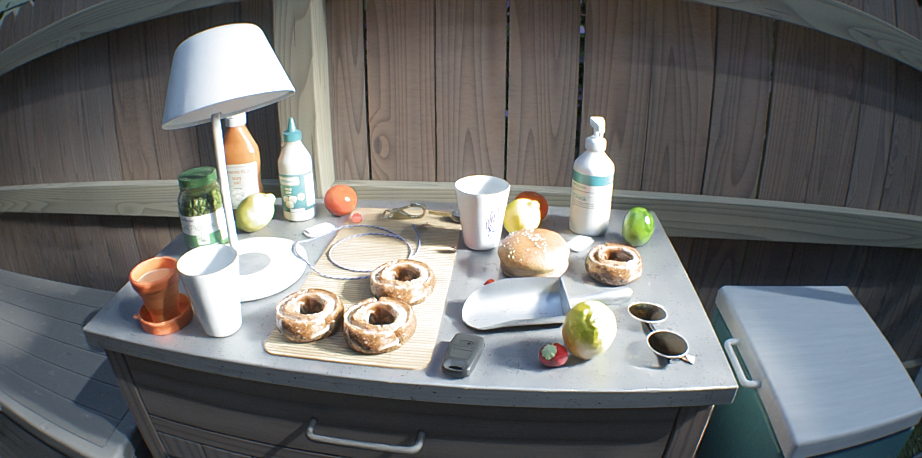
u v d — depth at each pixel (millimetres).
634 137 1106
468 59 1071
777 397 695
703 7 968
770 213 1100
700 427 609
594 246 884
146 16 1025
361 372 597
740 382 768
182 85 595
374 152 1174
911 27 858
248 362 603
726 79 1027
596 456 643
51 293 1199
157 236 1323
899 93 951
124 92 1152
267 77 635
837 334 813
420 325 678
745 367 840
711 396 562
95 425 788
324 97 1092
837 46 944
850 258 1162
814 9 887
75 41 1053
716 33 997
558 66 1060
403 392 592
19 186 1294
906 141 1000
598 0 993
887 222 1065
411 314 652
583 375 593
